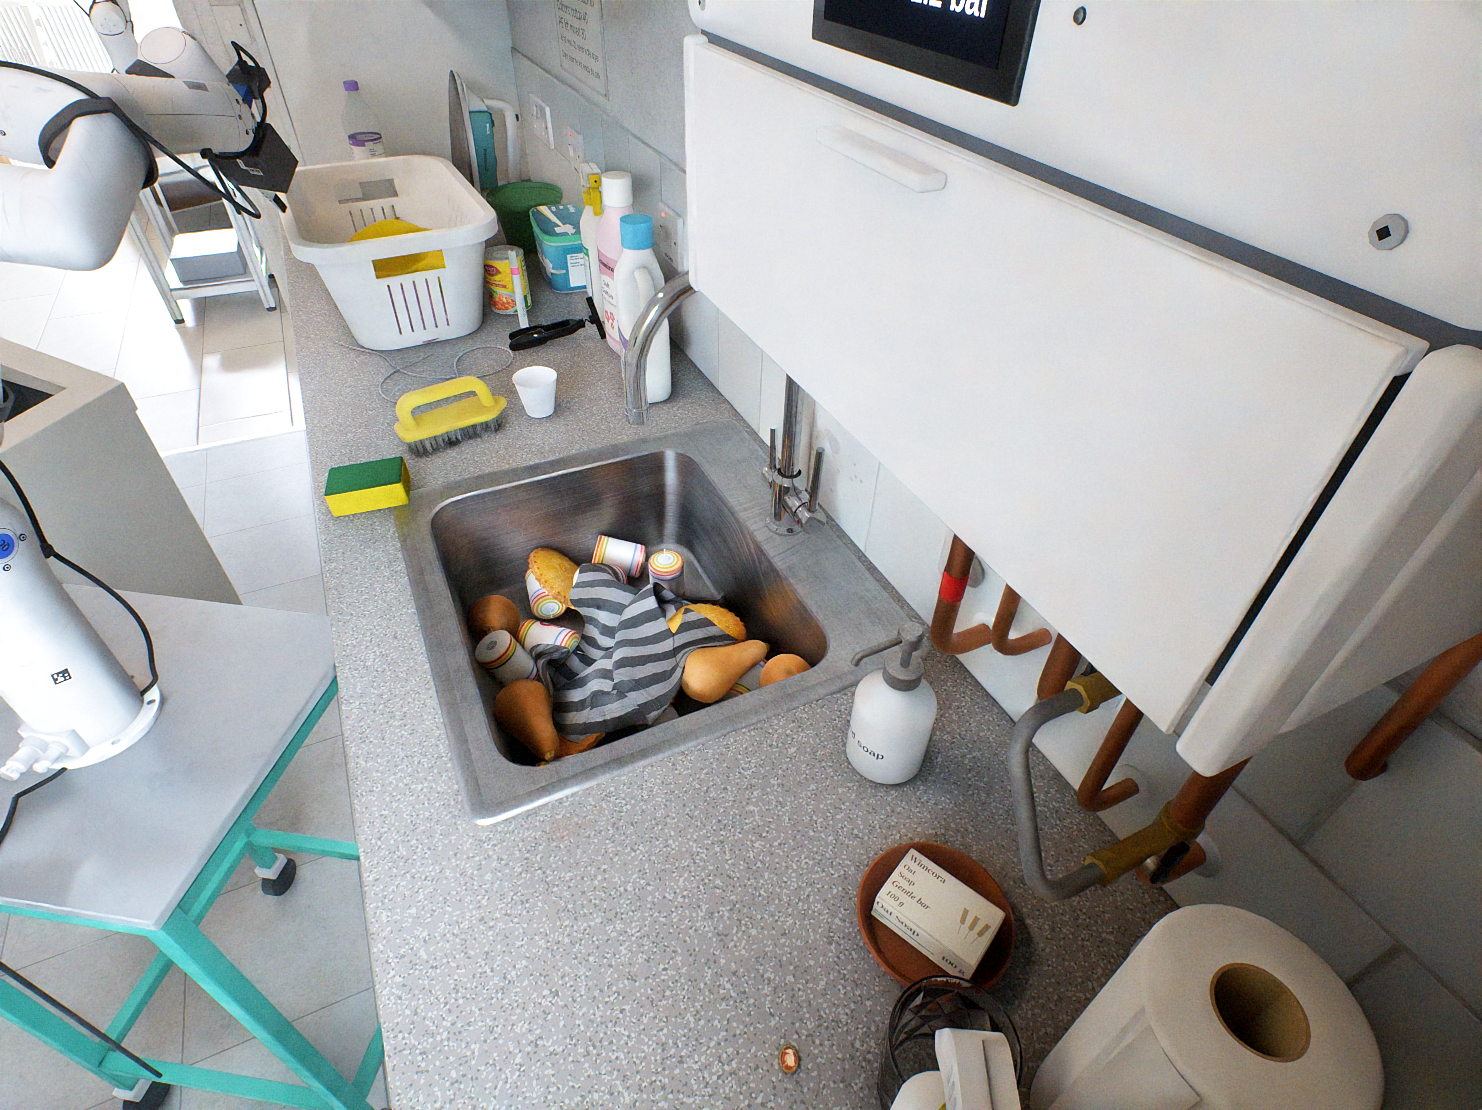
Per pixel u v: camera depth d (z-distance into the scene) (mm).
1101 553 248
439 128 1968
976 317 270
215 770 848
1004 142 242
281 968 1464
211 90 924
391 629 887
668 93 1181
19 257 712
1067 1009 607
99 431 1585
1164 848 543
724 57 381
